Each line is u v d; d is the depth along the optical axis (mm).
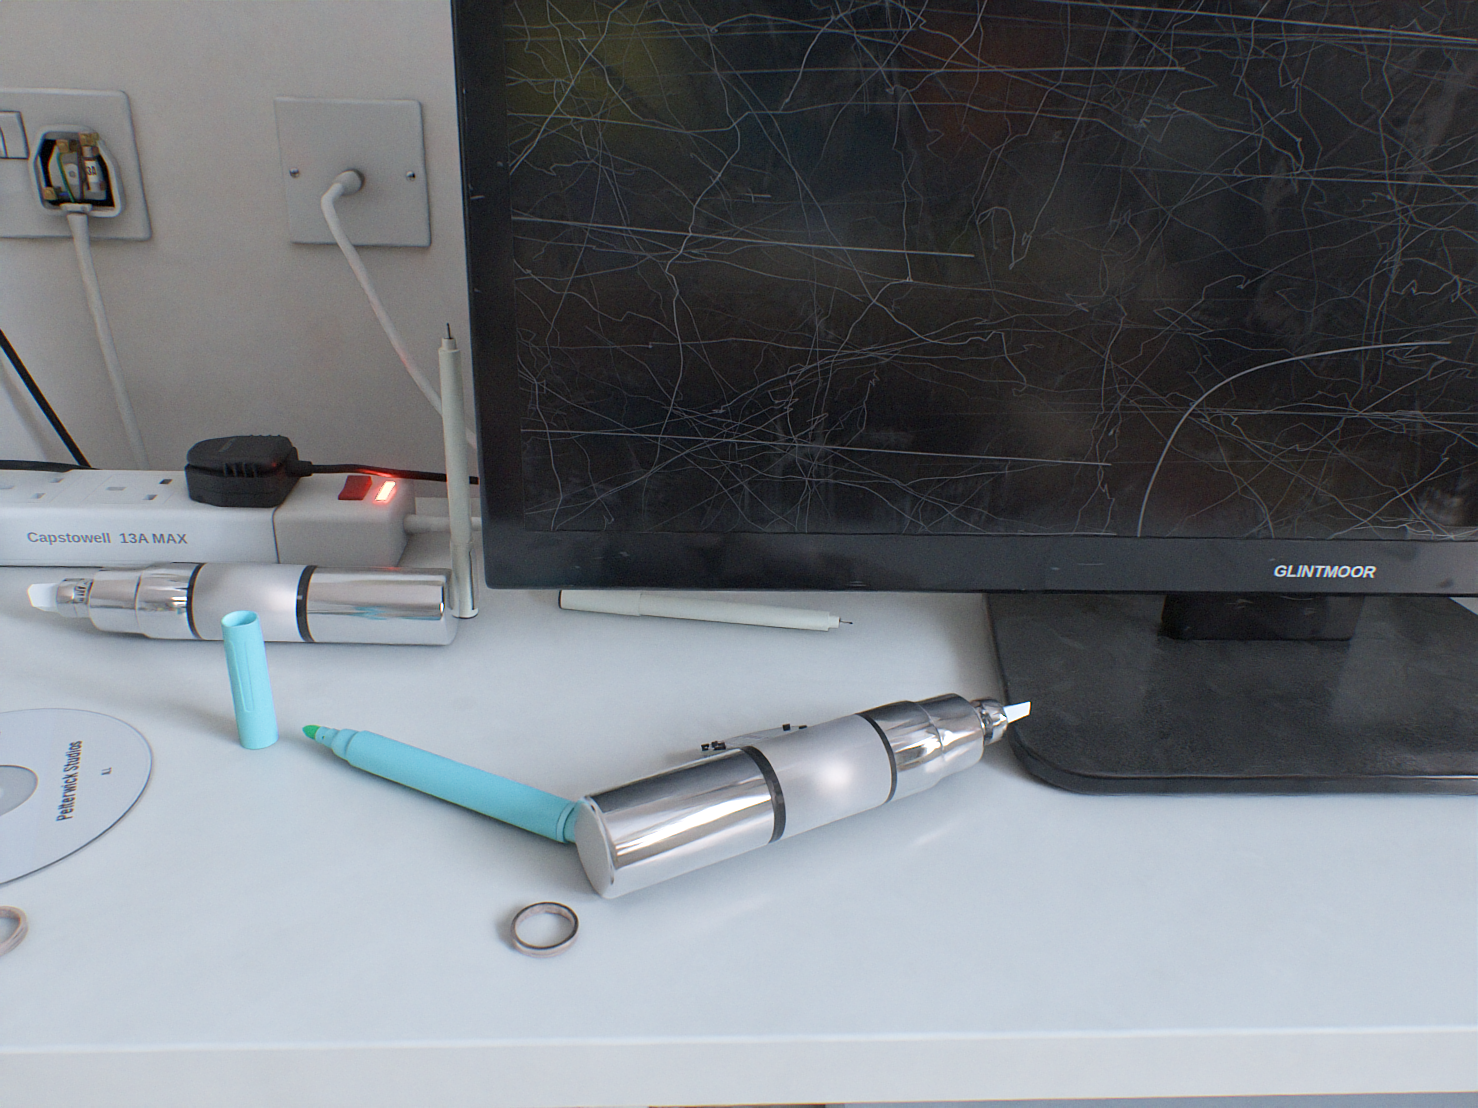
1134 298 461
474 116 420
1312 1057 373
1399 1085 380
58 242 726
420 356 768
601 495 486
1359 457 496
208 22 678
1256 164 442
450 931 393
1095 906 415
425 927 394
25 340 751
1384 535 513
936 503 495
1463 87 433
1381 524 510
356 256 654
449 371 532
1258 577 517
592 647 566
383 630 544
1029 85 425
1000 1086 371
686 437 477
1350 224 453
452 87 699
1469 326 473
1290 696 523
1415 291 466
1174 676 535
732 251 446
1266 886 427
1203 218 449
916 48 418
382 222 724
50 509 608
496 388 463
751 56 417
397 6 679
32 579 608
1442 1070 378
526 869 422
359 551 623
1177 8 417
